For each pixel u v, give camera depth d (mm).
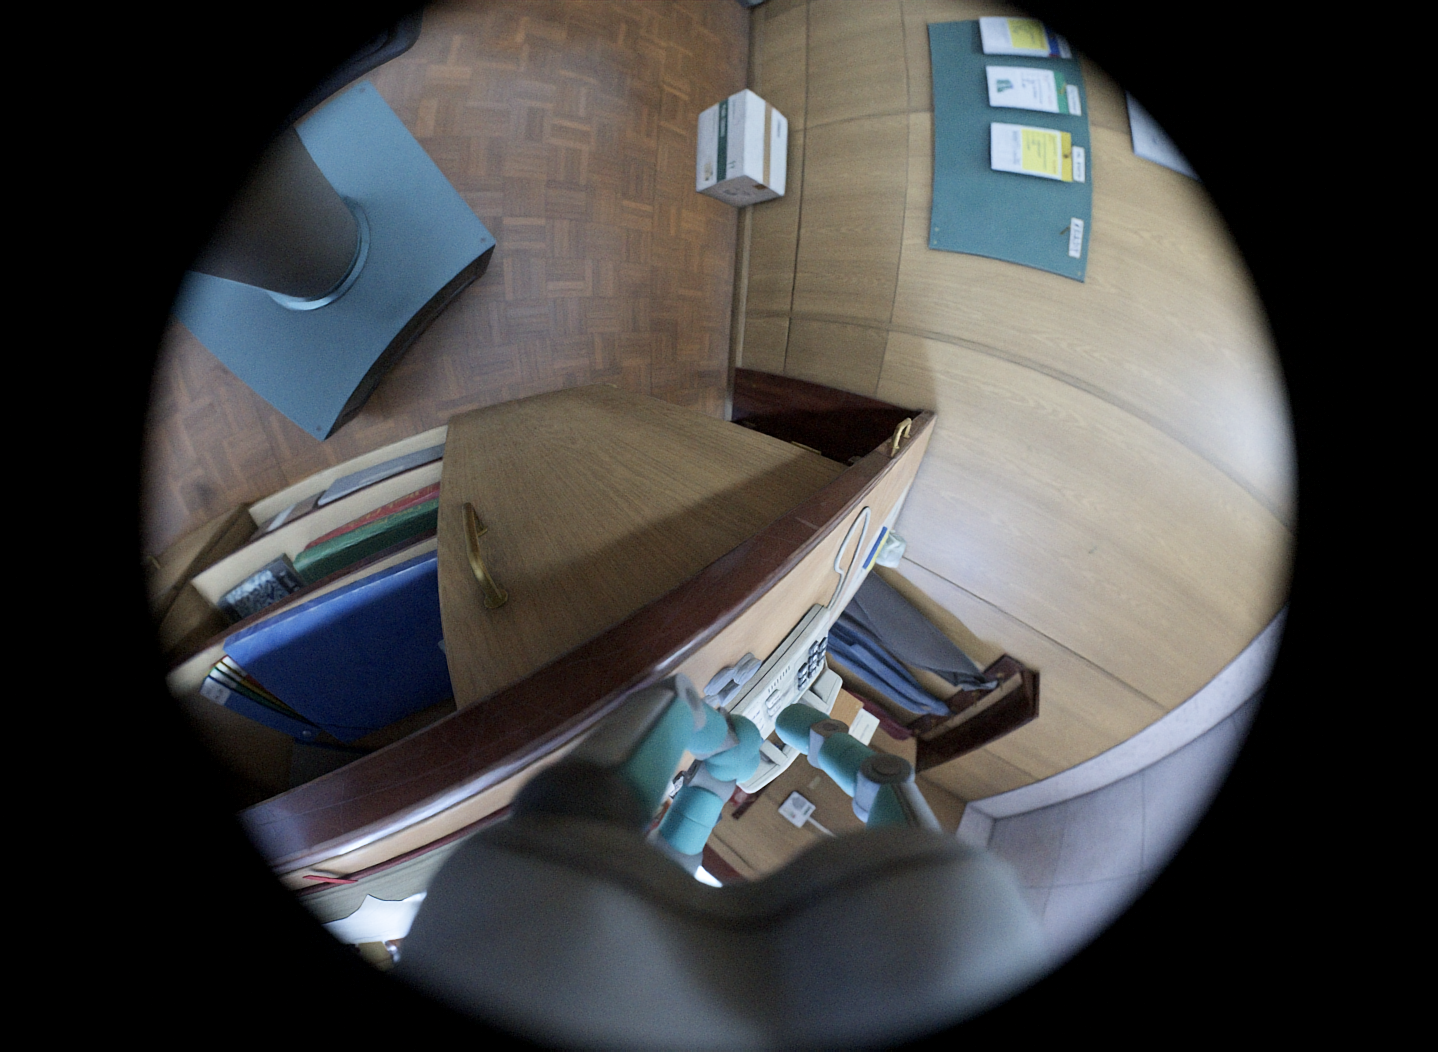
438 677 251
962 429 727
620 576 192
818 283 869
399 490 339
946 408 743
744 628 165
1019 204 311
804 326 984
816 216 743
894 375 828
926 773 1183
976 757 902
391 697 198
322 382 212
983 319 556
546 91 269
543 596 169
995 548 741
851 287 797
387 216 171
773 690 248
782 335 1065
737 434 452
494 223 446
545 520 238
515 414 538
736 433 455
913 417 781
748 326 1158
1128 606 377
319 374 203
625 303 839
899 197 536
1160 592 282
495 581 173
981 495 740
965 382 670
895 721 1190
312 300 141
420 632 223
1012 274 437
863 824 1021
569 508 256
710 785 93
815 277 866
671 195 714
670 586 188
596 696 97
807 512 221
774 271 961
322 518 234
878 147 472
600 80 315
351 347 233
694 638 127
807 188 702
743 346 1220
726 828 1071
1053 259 326
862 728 437
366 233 159
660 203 710
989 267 474
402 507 325
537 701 91
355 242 148
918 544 962
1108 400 358
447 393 579
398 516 307
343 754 132
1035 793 599
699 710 86
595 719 93
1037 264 366
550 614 158
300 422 198
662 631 128
